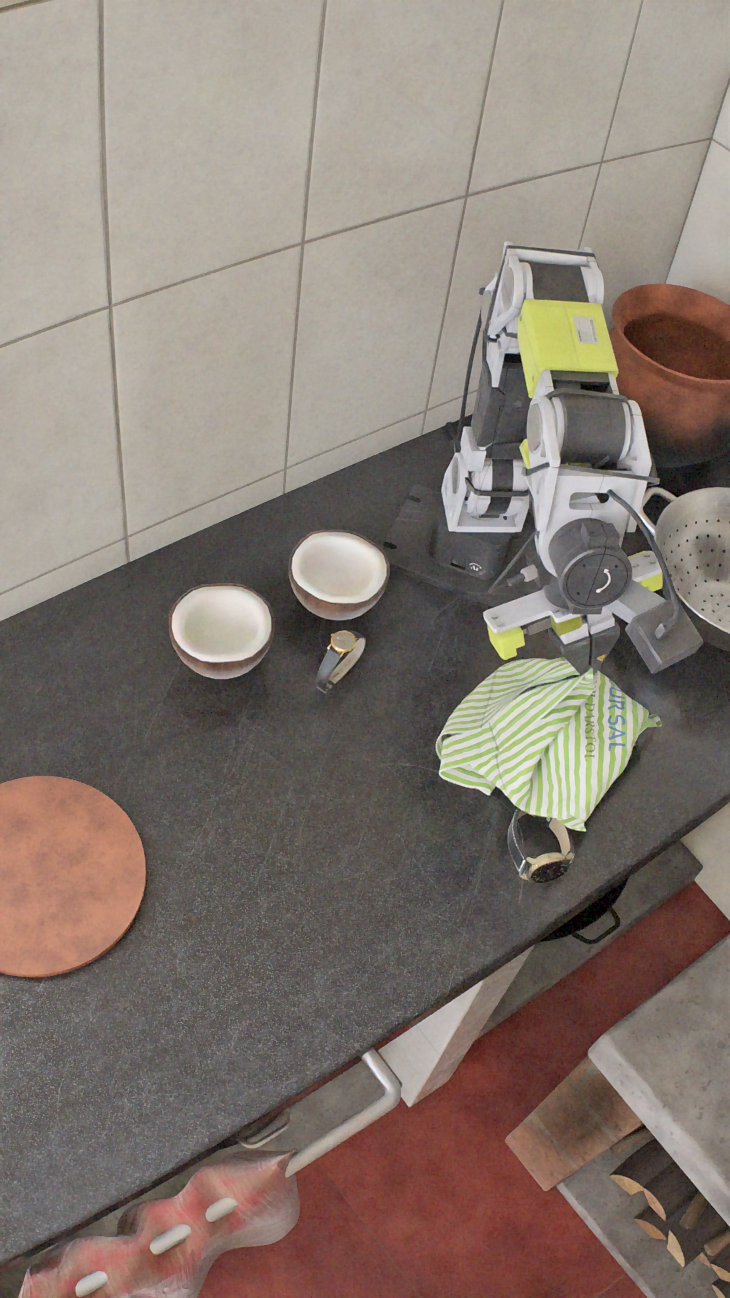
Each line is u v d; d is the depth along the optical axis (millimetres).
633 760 1124
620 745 1029
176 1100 881
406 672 1162
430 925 999
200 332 1032
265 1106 886
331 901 1004
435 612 1213
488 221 1156
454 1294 1541
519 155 1104
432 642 1189
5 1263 783
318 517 1279
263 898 999
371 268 1106
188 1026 921
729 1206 1105
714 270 1371
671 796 1103
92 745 1075
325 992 952
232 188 925
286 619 1188
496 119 1045
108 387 1012
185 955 959
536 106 1062
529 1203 1638
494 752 1071
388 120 968
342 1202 1618
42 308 899
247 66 835
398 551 1247
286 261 1030
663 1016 1210
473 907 1013
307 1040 924
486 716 1092
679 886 1939
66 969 930
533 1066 1778
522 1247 1594
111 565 1200
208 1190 852
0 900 961
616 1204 1612
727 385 1251
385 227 1073
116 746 1077
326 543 1186
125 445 1081
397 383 1273
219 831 1035
